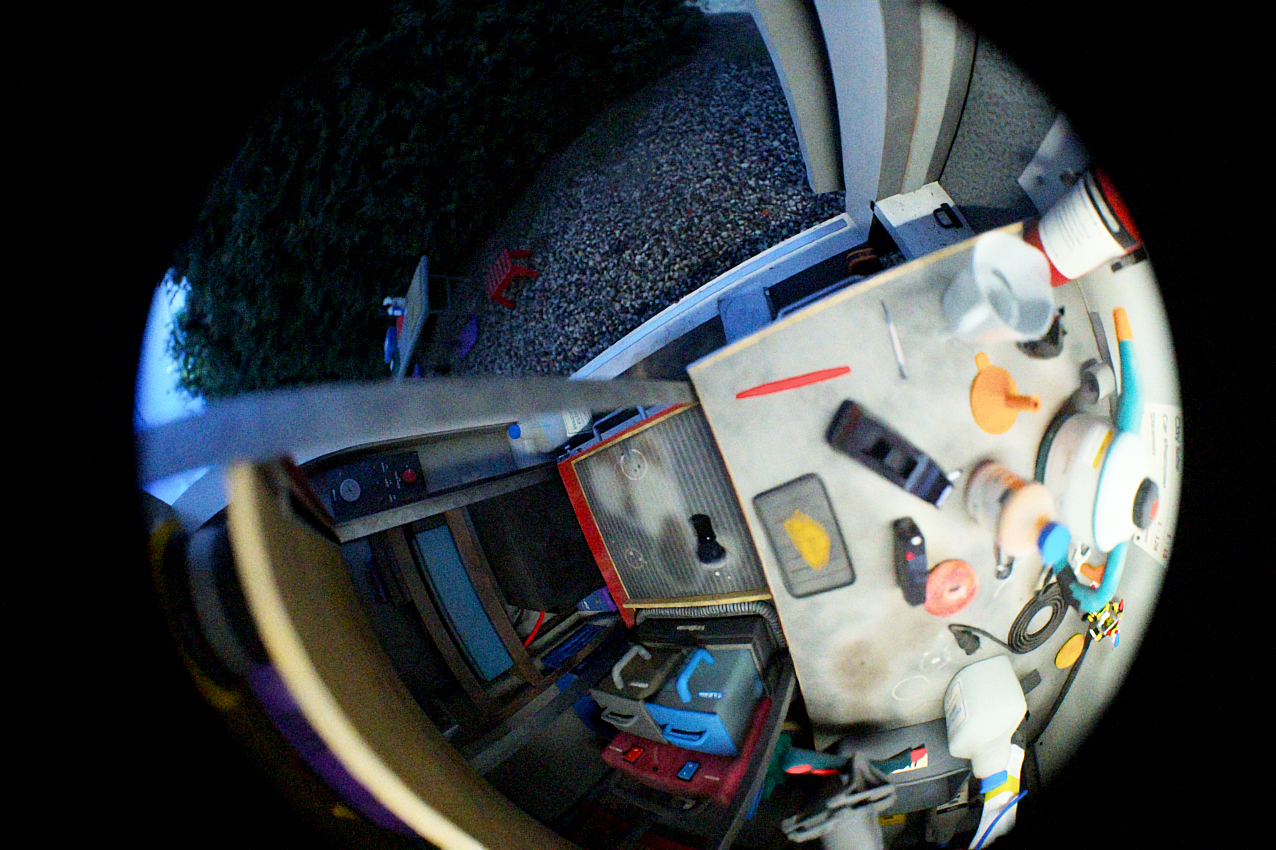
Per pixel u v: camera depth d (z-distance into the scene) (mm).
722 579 594
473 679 397
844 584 324
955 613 224
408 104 544
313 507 166
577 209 1620
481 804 99
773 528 373
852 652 326
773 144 951
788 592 374
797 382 332
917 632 270
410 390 118
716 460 565
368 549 512
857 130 227
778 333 337
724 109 1004
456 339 2711
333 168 521
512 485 646
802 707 520
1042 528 96
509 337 2152
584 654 625
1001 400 177
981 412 206
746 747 343
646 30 645
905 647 279
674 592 665
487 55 499
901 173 262
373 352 2556
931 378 247
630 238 1466
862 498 311
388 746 54
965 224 261
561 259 1759
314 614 70
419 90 520
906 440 249
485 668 457
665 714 378
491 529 700
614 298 1588
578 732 722
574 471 773
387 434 103
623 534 716
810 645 362
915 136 164
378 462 591
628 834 336
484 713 370
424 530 490
